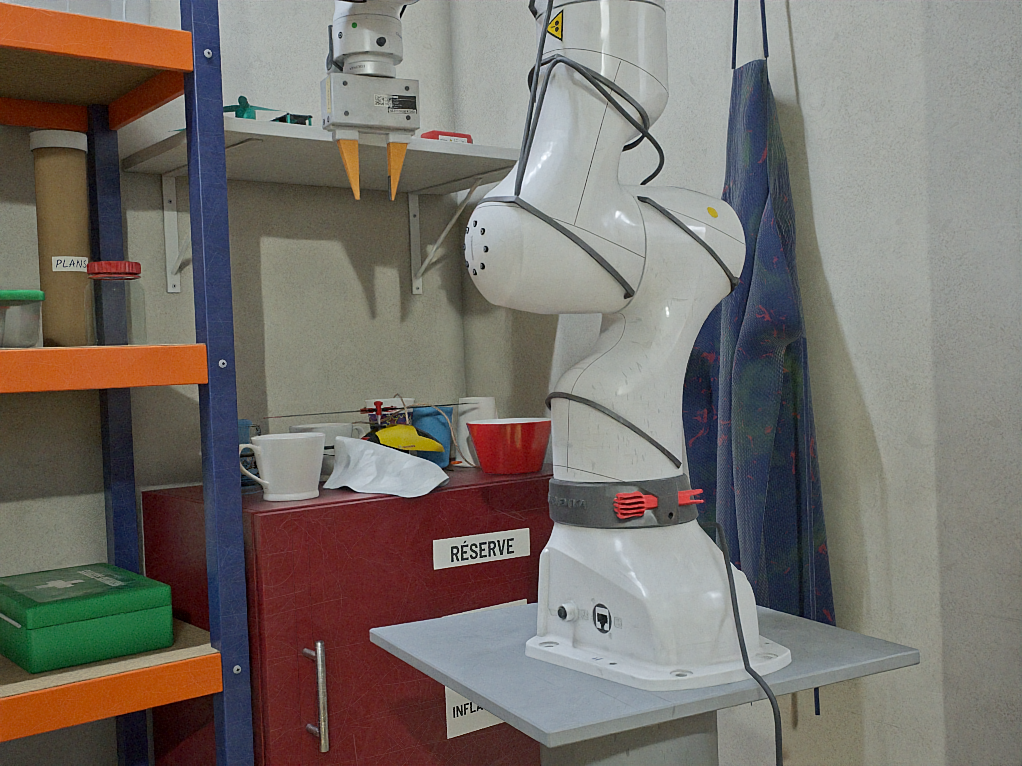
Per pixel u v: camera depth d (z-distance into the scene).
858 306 1.400
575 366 0.937
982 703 1.296
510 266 0.860
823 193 1.433
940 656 1.335
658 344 0.908
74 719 1.223
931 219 1.317
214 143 1.327
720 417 1.440
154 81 1.467
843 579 1.437
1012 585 1.261
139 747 1.633
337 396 1.897
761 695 0.806
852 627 1.430
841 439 1.429
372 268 1.941
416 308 1.999
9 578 1.448
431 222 2.020
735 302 1.414
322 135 1.499
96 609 1.304
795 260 1.438
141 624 1.337
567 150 0.879
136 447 1.680
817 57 1.430
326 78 1.395
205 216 1.320
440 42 2.035
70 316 1.462
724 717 1.607
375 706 1.463
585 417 0.900
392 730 1.479
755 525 1.353
